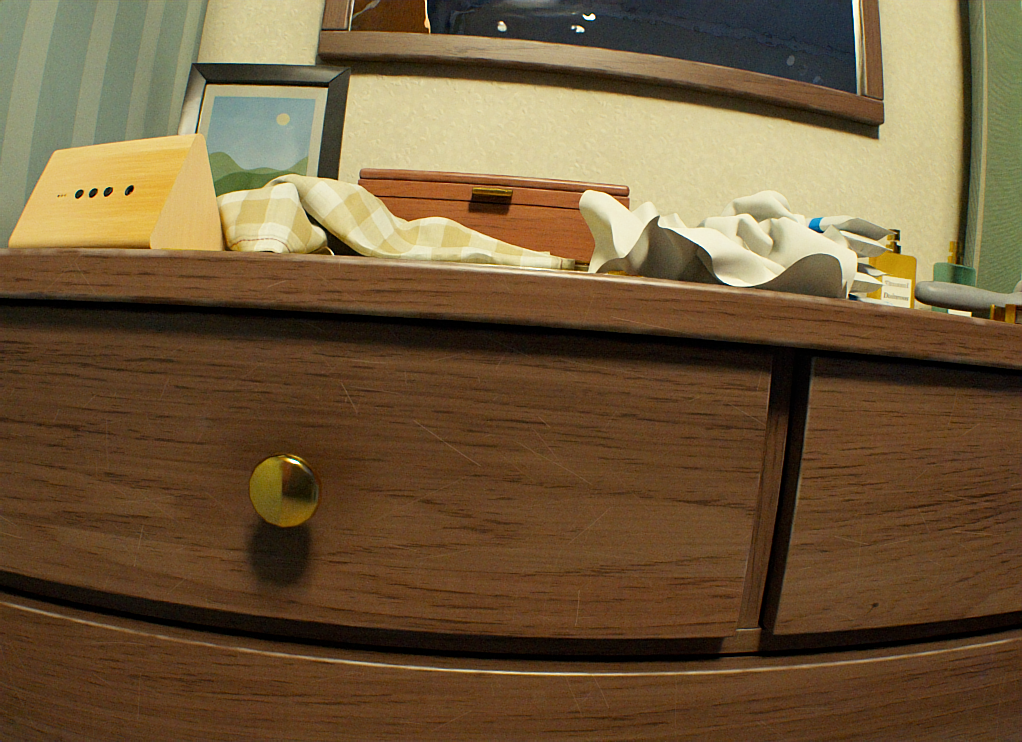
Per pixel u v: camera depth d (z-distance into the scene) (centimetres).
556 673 35.2
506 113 81.5
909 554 35.8
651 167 83.0
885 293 74.7
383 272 31.6
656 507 34.6
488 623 34.6
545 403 33.8
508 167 82.1
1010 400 35.4
